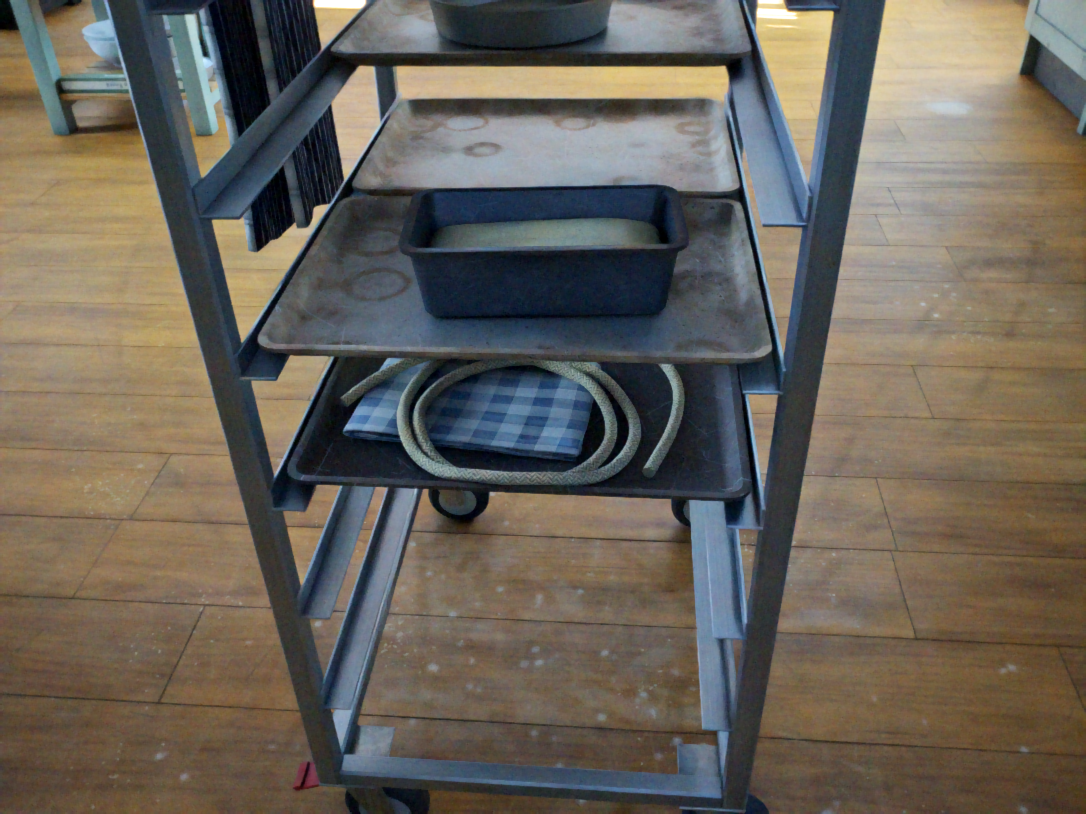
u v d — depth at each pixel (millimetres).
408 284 861
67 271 2379
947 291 2185
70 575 1530
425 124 1194
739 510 811
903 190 2639
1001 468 1681
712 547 968
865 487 1650
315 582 944
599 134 1151
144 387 1956
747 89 858
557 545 1556
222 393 758
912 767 1217
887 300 2160
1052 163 2763
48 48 3036
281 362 766
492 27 955
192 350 2066
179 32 2942
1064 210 2510
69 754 1264
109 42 3215
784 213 648
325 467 870
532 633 1409
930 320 2087
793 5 560
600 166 1070
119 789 1221
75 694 1342
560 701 1311
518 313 800
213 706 1322
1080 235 2393
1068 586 1456
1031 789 1188
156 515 1640
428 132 1171
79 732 1291
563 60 912
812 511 1605
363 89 3472
